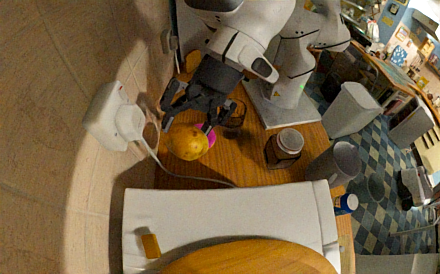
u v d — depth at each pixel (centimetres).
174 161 49.4
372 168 152.5
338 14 26.5
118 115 19.7
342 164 43.3
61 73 11.0
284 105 59.7
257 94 64.0
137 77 33.0
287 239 17.2
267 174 49.0
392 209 123.3
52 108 10.6
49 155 10.4
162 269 13.8
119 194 24.9
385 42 130.4
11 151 5.6
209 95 27.7
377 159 159.9
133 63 29.8
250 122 58.6
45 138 9.9
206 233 17.4
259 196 20.1
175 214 18.3
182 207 18.8
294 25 32.5
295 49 39.7
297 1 48.2
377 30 131.2
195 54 66.1
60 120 12.0
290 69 47.2
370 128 187.6
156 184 45.3
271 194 20.3
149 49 37.9
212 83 23.9
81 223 13.7
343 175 33.3
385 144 174.9
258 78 68.5
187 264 14.1
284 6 16.7
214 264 14.0
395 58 142.0
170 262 15.2
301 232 17.7
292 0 16.4
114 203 22.8
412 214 115.3
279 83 54.5
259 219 18.6
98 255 14.8
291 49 40.9
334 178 34.4
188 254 15.1
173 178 46.6
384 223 115.3
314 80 228.6
